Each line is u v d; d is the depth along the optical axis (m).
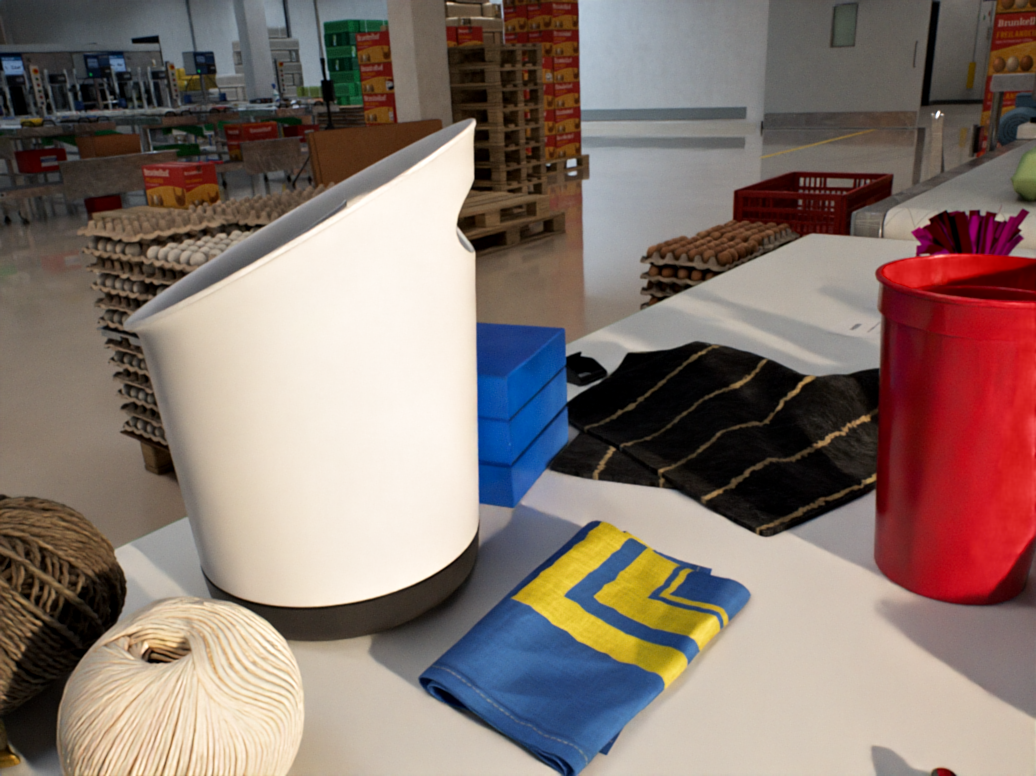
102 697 0.268
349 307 0.329
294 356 0.330
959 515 0.377
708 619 0.375
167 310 0.327
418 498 0.377
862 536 0.454
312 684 0.363
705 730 0.328
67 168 8.117
